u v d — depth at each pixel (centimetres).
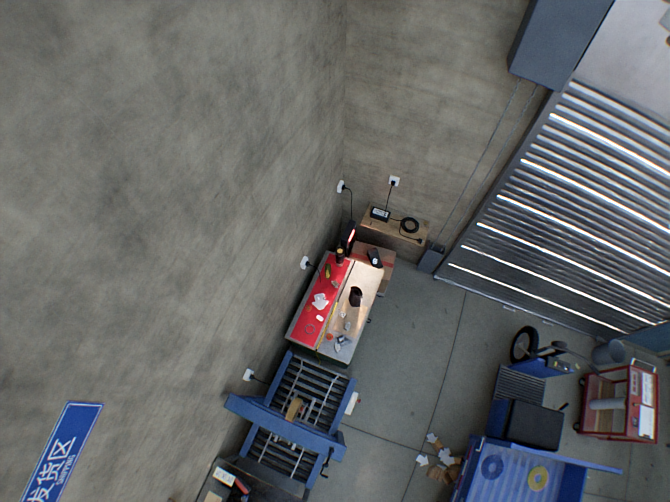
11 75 28.9
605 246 186.9
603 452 232.9
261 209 139.5
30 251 42.5
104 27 39.6
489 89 143.5
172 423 116.1
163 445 112.0
